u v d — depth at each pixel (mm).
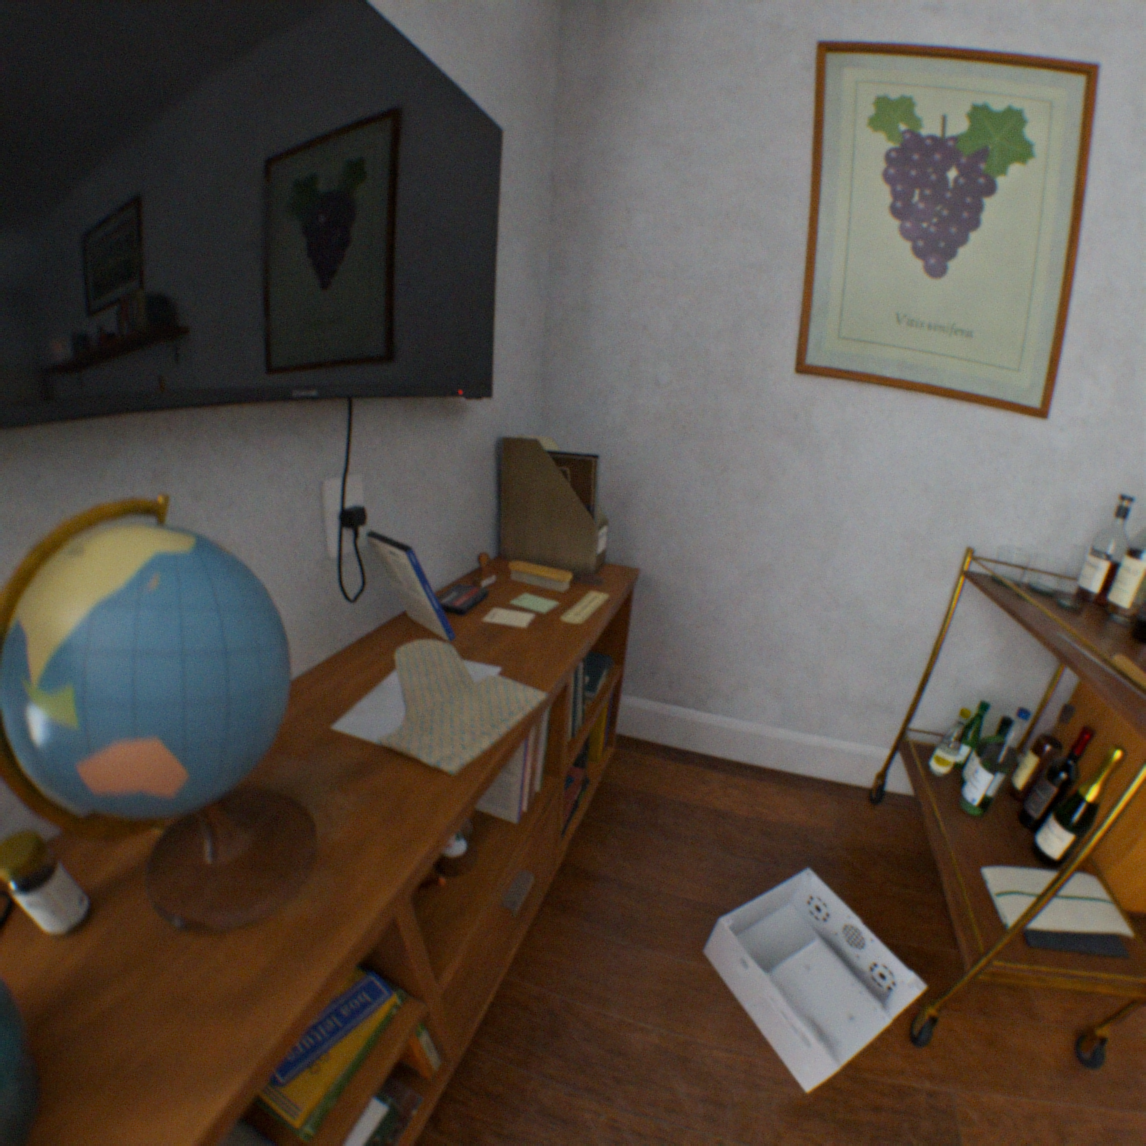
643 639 1480
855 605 1208
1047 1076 530
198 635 244
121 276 284
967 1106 524
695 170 945
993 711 1142
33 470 302
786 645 1321
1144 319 674
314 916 339
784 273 978
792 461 1142
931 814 943
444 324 731
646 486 1307
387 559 766
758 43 758
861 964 792
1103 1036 512
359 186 483
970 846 841
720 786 1391
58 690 189
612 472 1326
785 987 730
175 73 249
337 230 479
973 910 695
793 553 1225
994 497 972
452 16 567
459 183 655
